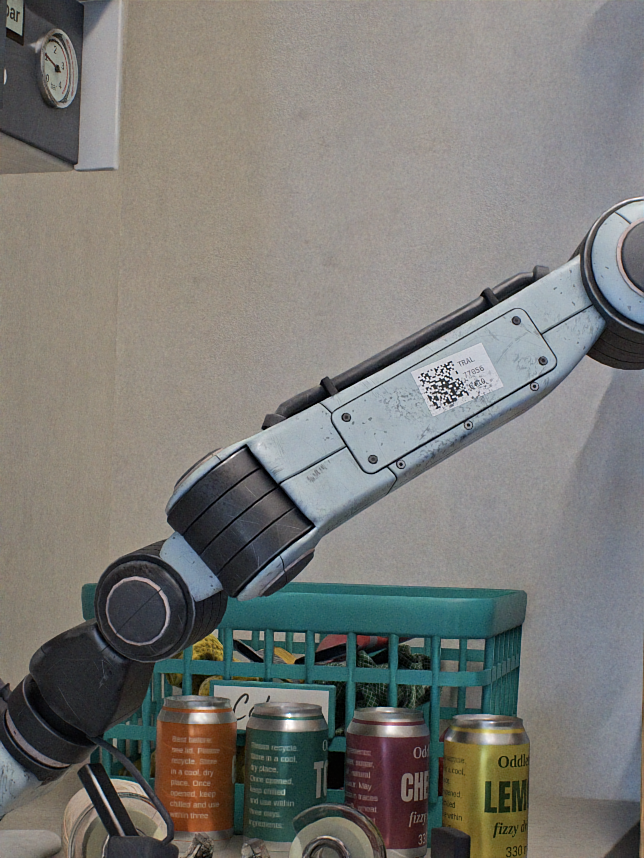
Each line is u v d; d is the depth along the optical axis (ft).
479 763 4.333
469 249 6.117
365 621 4.822
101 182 6.404
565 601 5.929
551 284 2.584
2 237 5.716
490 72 6.133
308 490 2.443
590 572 5.908
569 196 6.013
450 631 4.773
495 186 6.101
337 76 6.317
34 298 5.927
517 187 6.075
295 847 3.918
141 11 6.590
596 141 5.995
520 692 5.959
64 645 2.534
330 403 2.489
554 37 6.066
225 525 2.409
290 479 2.440
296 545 2.412
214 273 6.425
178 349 6.452
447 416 2.504
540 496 5.980
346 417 2.482
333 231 6.285
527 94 6.084
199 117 6.484
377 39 6.277
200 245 6.450
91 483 6.348
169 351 6.463
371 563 6.160
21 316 5.842
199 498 2.417
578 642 5.906
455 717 4.475
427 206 6.176
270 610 4.881
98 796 2.540
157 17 6.566
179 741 4.623
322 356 6.268
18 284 5.821
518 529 5.998
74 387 6.214
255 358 6.351
